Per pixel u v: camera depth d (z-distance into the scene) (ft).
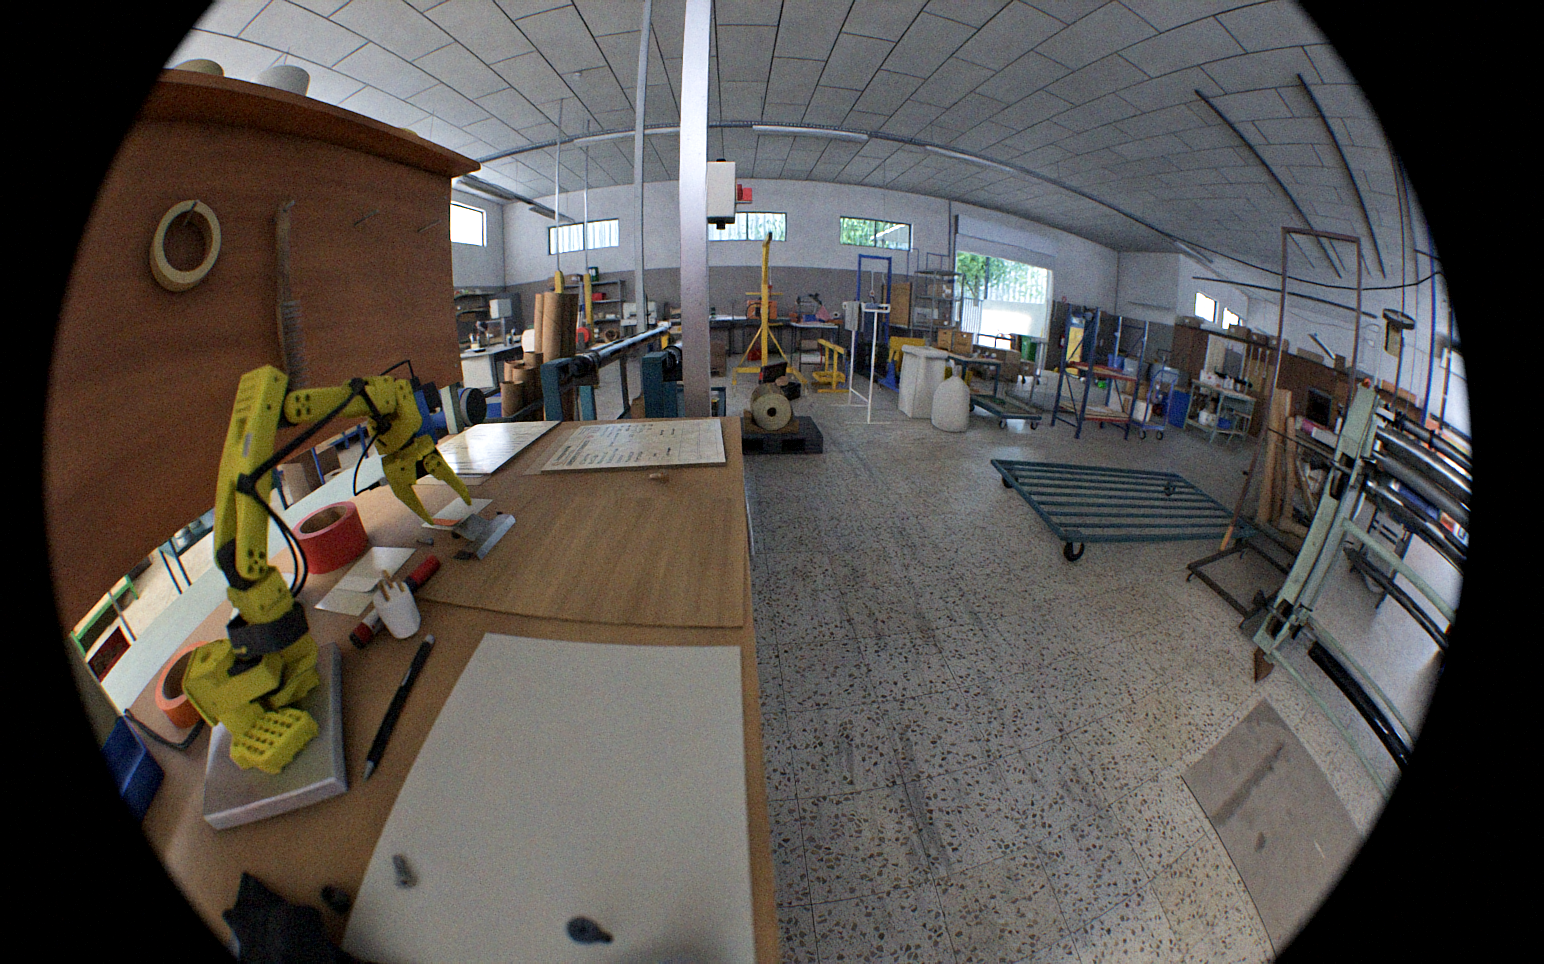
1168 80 4.444
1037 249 26.933
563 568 1.227
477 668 0.809
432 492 1.725
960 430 12.423
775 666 4.326
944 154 14.193
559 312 5.339
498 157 13.136
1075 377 28.523
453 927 0.254
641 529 1.471
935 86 10.603
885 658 4.366
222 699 0.264
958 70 9.087
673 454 2.147
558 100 11.416
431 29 4.603
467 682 0.763
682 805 0.574
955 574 5.781
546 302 5.193
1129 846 1.592
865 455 10.509
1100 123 9.042
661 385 3.156
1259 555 4.750
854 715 3.661
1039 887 1.631
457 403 2.620
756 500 8.160
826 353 18.642
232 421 0.419
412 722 0.621
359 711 0.590
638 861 0.463
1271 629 2.402
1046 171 15.903
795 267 28.066
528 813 0.508
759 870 0.467
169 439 0.413
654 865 0.460
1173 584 4.737
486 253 23.516
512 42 6.784
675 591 1.153
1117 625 4.241
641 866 0.455
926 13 6.385
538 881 0.390
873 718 3.607
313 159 0.825
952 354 15.910
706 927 0.364
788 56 9.861
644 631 1.008
